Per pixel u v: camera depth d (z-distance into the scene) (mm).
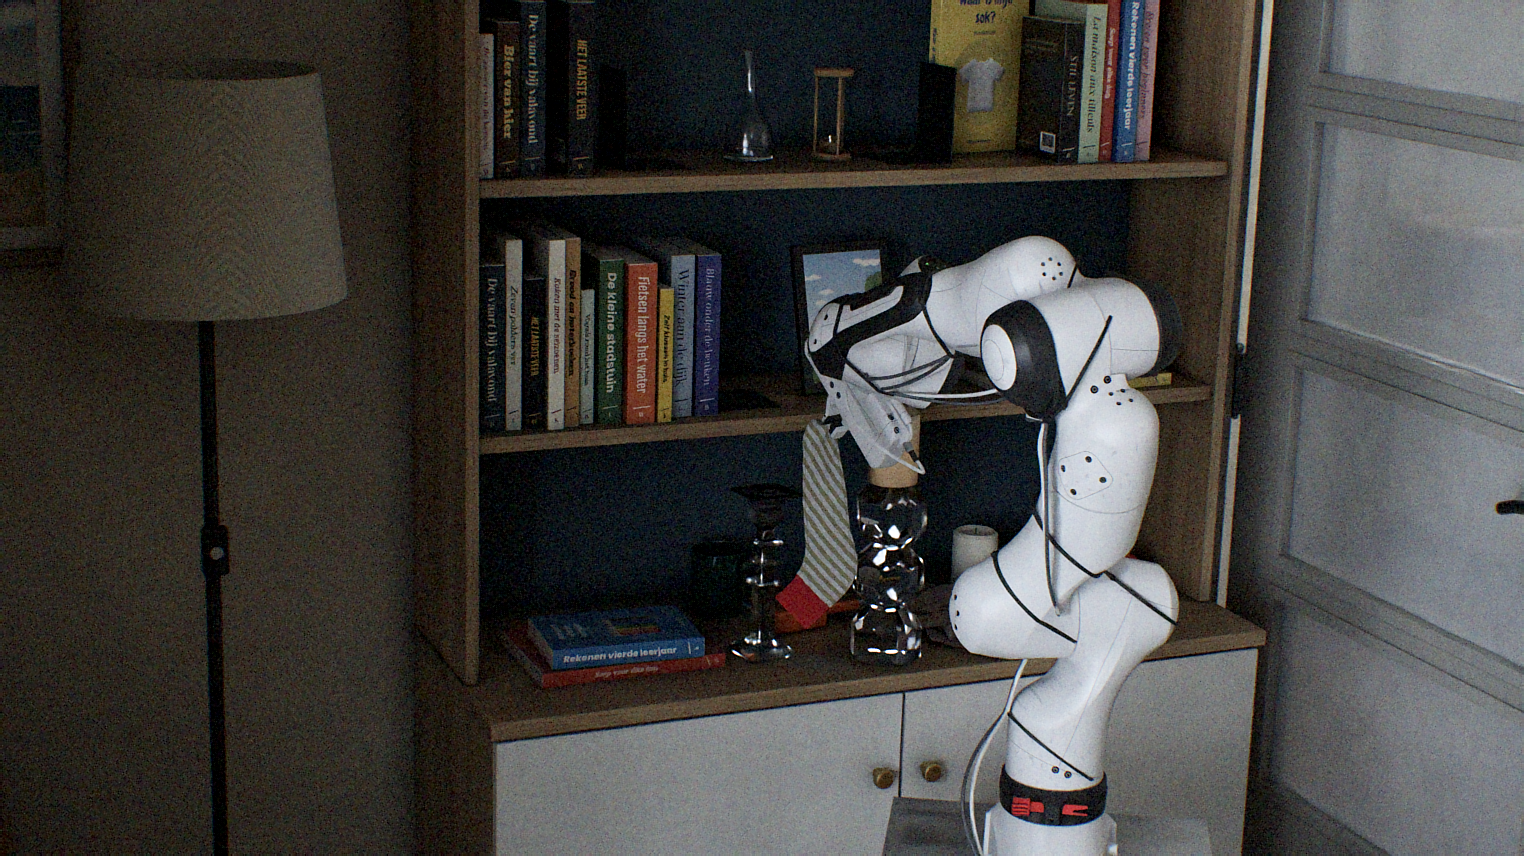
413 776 3335
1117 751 3299
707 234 3305
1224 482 3771
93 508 3066
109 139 2638
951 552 3588
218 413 3103
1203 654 3323
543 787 2952
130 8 2941
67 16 2892
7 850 2683
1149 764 3327
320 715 3258
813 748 3098
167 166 2623
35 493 3032
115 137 2634
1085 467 2365
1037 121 3272
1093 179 3239
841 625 3310
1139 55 3241
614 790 2994
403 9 3078
